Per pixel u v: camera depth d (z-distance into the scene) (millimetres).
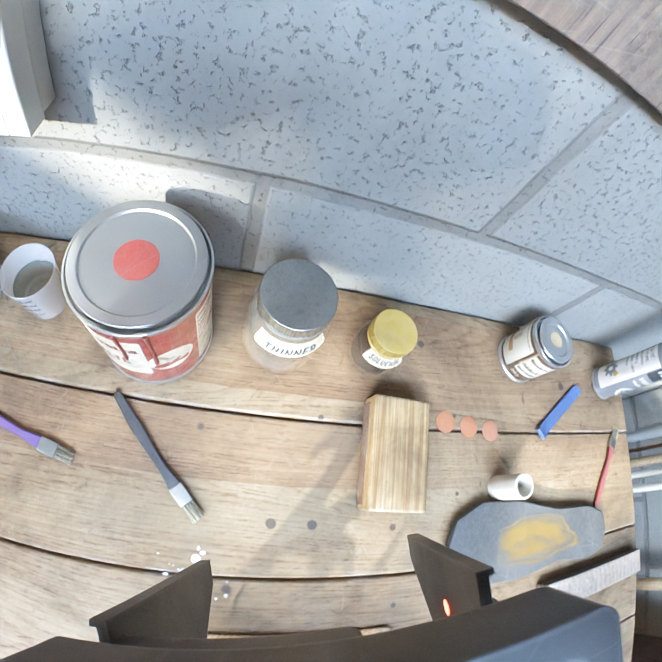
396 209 309
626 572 400
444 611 94
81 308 202
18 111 152
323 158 259
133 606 65
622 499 464
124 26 153
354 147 249
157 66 182
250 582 282
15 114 153
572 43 161
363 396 387
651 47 136
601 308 459
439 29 167
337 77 198
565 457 452
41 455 255
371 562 323
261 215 318
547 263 371
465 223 321
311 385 372
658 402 871
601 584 380
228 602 268
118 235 229
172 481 288
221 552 284
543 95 197
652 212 281
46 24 137
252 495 313
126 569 249
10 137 206
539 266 377
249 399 345
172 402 320
